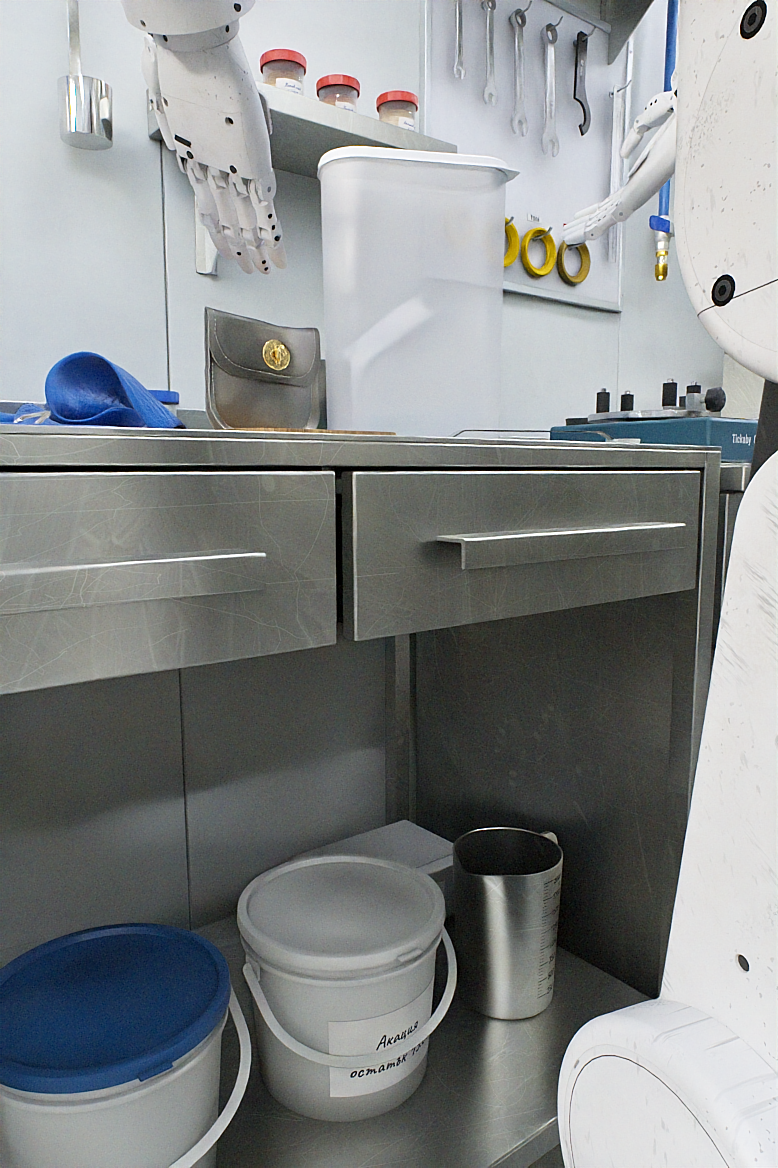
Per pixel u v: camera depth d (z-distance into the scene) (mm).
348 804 1414
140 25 485
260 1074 909
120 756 1156
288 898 922
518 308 1536
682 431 1076
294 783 1341
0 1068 648
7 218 996
